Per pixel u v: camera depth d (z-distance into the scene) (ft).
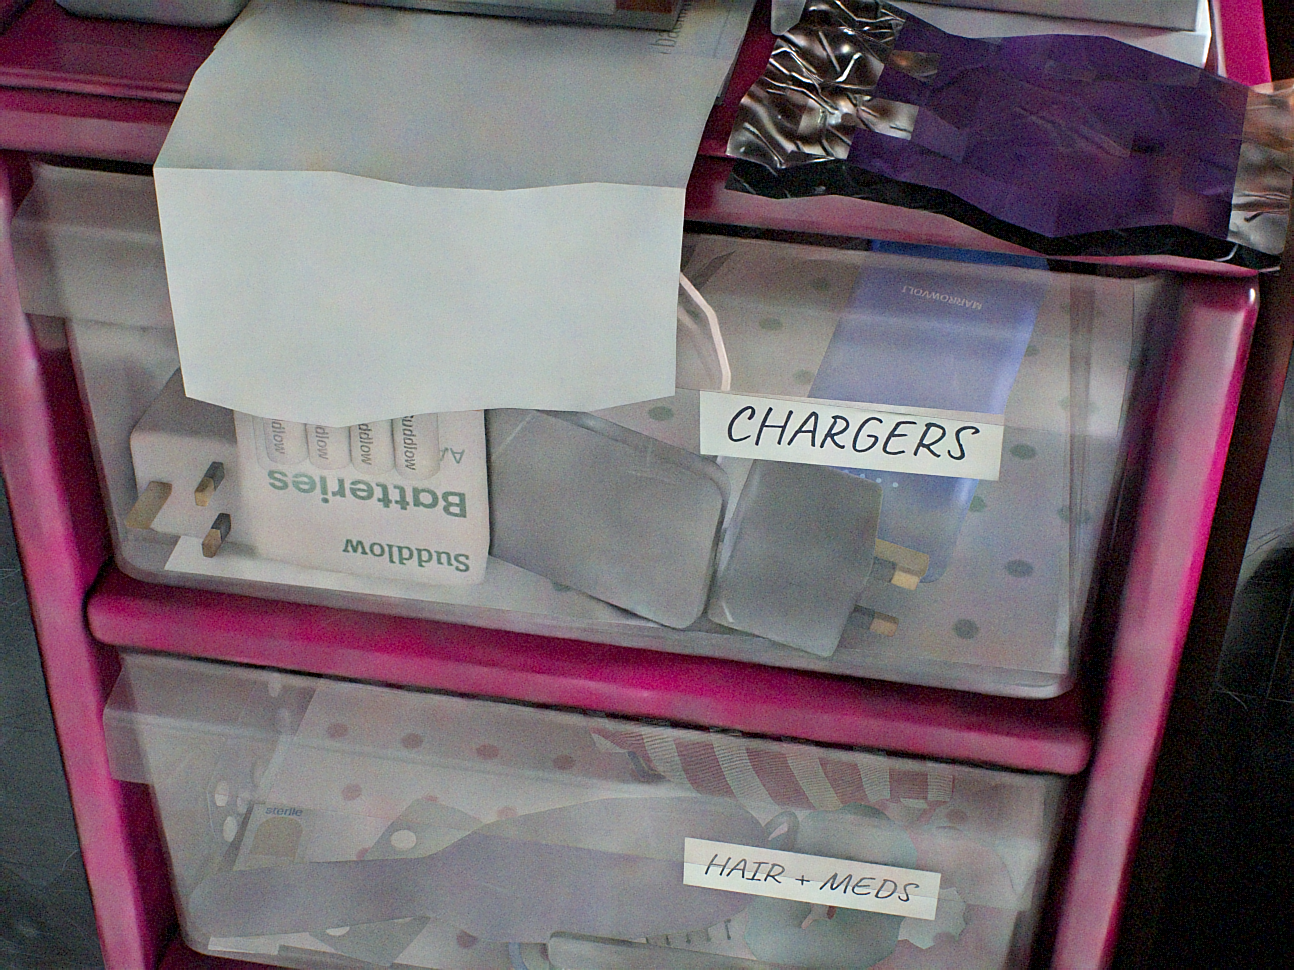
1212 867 2.970
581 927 2.666
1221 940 3.052
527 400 1.972
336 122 1.934
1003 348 2.513
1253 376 2.756
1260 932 3.029
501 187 1.860
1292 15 2.789
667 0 2.067
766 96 1.837
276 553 2.423
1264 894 2.983
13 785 2.966
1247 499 2.678
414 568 2.400
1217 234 1.733
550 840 2.761
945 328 2.539
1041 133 1.861
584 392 1.942
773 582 2.251
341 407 2.005
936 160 1.800
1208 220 1.745
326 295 1.950
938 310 2.553
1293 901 2.982
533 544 2.348
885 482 2.441
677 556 2.274
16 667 2.823
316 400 2.010
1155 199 1.768
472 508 2.330
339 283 1.944
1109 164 1.812
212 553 2.391
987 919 2.711
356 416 2.011
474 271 1.917
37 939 3.165
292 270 1.949
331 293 1.949
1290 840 2.914
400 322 1.945
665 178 1.850
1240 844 2.935
